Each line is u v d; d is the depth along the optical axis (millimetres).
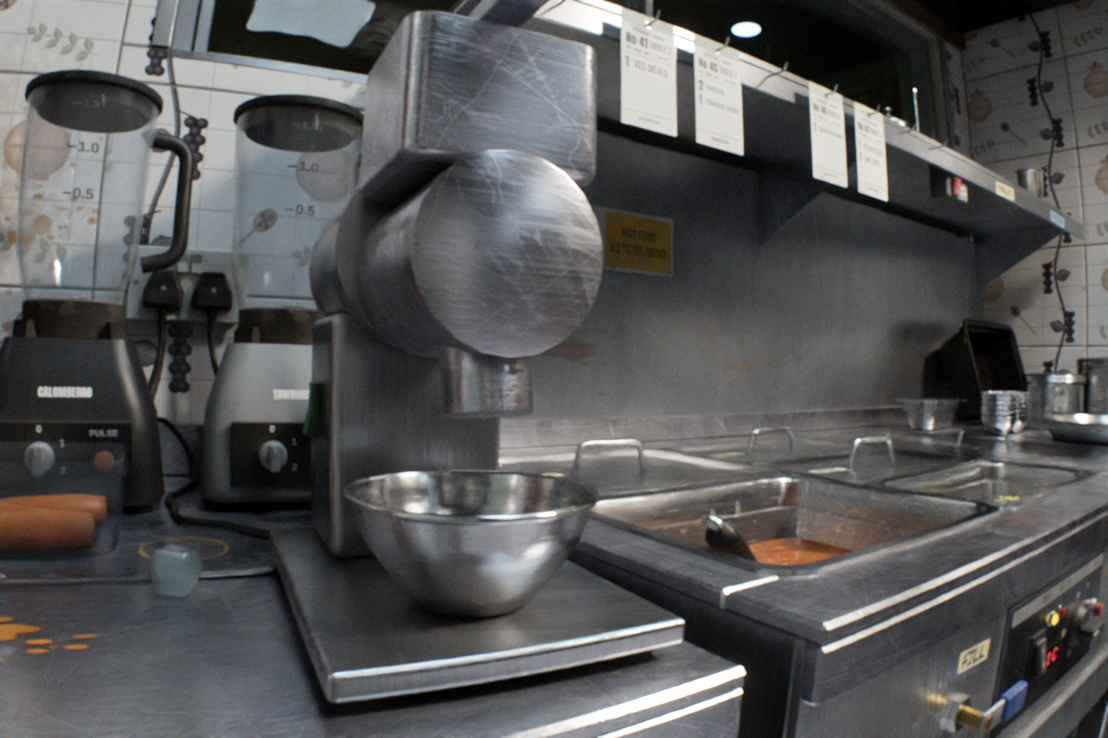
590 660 298
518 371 315
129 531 499
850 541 676
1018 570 435
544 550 301
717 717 302
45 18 700
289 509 630
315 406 426
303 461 623
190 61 805
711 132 772
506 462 859
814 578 386
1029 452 980
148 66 777
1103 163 1490
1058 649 529
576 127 326
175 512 552
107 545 454
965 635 417
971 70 1817
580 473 785
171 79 794
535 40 316
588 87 329
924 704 393
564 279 316
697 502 680
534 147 316
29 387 508
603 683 297
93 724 216
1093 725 734
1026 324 1708
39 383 515
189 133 811
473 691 285
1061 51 1560
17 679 236
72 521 411
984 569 402
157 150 791
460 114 299
